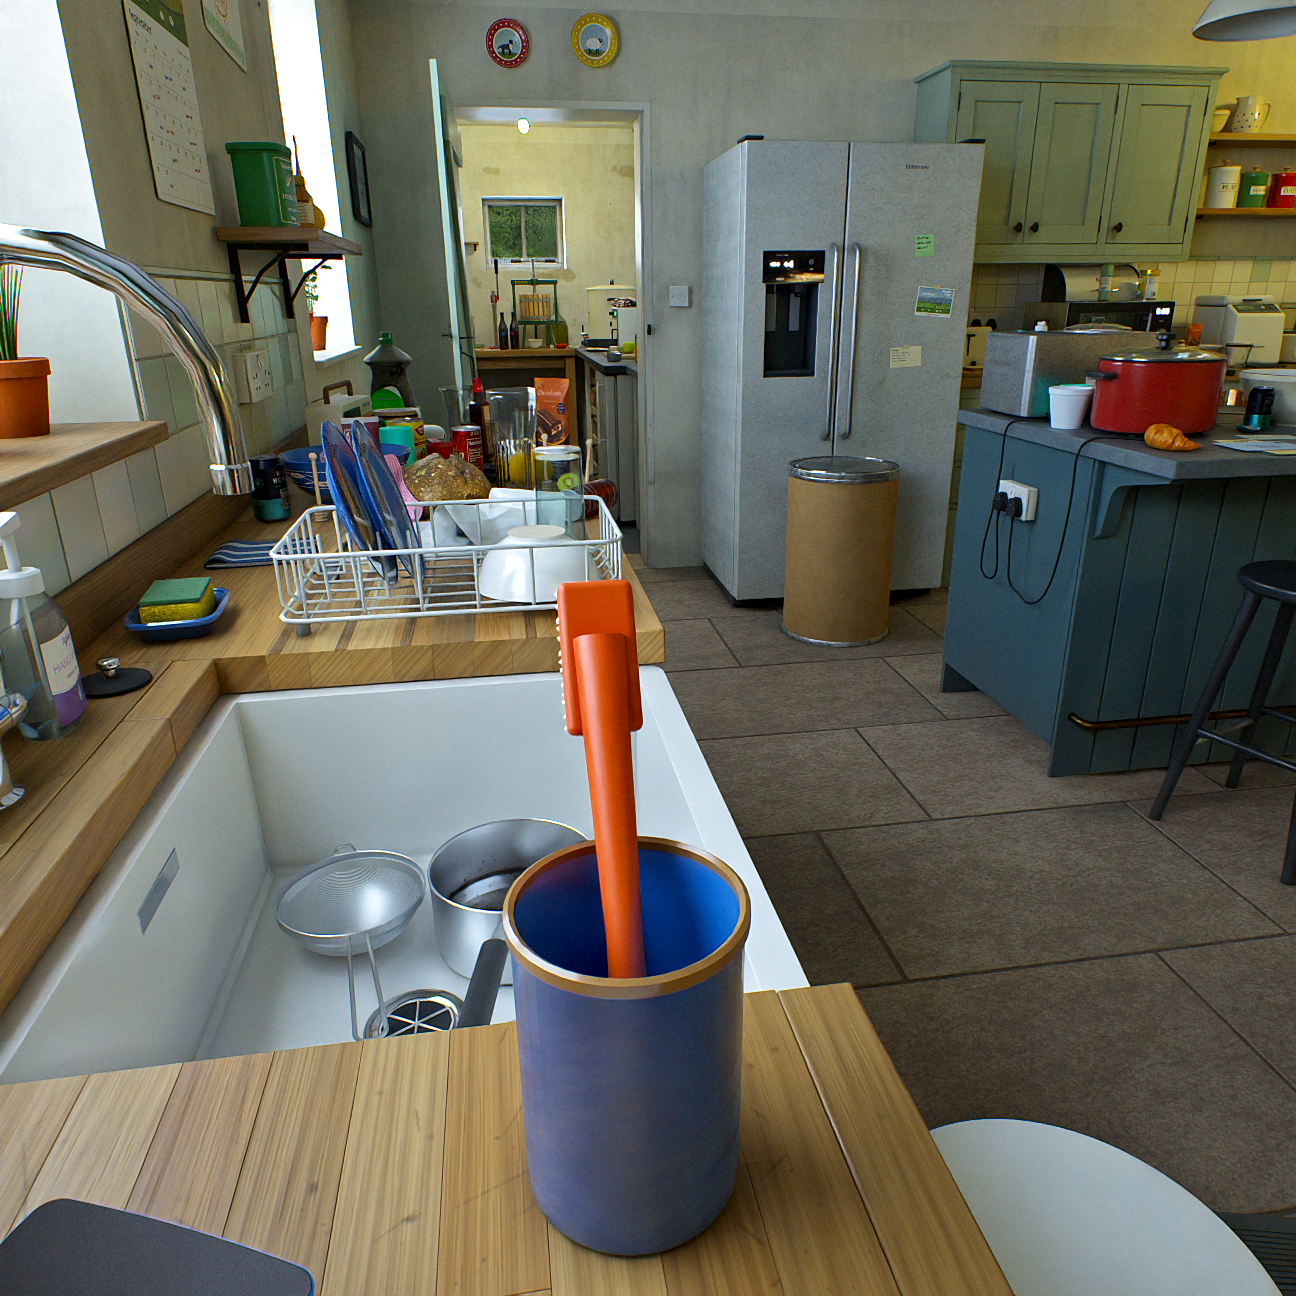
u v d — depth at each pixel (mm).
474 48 3774
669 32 3866
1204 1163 1447
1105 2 4093
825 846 2295
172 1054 731
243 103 1908
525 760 1041
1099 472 2266
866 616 3560
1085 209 4064
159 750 801
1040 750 2756
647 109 3949
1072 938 1954
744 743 2820
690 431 4449
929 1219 372
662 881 394
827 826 2376
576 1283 349
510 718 1021
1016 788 2547
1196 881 2138
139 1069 449
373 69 3744
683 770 816
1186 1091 1577
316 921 952
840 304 3588
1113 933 1968
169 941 743
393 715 998
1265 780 2576
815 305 3587
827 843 2301
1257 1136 1492
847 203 3459
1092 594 2380
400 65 3754
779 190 3401
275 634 1031
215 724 914
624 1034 319
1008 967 1874
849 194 3446
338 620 1007
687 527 4611
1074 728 2514
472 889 975
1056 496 2432
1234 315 4265
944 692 3166
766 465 3748
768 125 4047
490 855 977
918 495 3897
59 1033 566
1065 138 3952
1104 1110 1542
